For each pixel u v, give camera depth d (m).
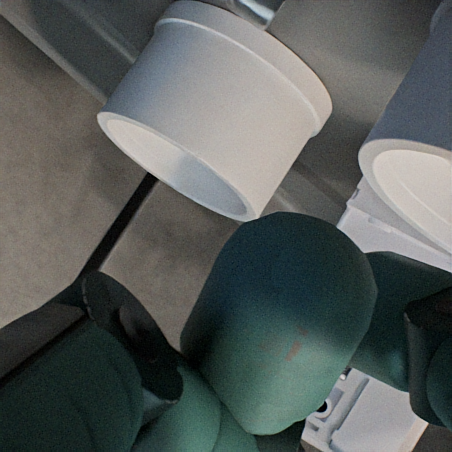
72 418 0.086
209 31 0.312
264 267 0.120
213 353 0.125
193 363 0.128
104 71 0.400
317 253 0.120
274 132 0.314
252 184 0.314
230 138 0.306
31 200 0.509
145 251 0.558
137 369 0.109
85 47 0.392
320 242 0.122
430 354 0.148
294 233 0.123
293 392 0.125
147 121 0.305
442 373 0.142
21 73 0.490
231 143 0.306
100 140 0.526
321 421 0.295
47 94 0.501
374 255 0.170
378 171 0.225
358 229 0.316
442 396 0.141
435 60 0.204
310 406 0.128
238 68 0.308
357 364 0.167
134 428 0.104
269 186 0.322
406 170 0.234
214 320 0.125
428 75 0.202
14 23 0.380
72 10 0.385
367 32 0.269
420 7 0.240
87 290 0.110
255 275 0.120
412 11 0.244
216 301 0.125
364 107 0.318
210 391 0.124
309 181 0.427
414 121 0.196
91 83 0.398
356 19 0.266
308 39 0.296
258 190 0.317
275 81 0.311
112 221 0.541
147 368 0.111
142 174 0.546
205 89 0.306
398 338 0.155
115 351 0.104
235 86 0.307
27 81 0.493
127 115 0.309
